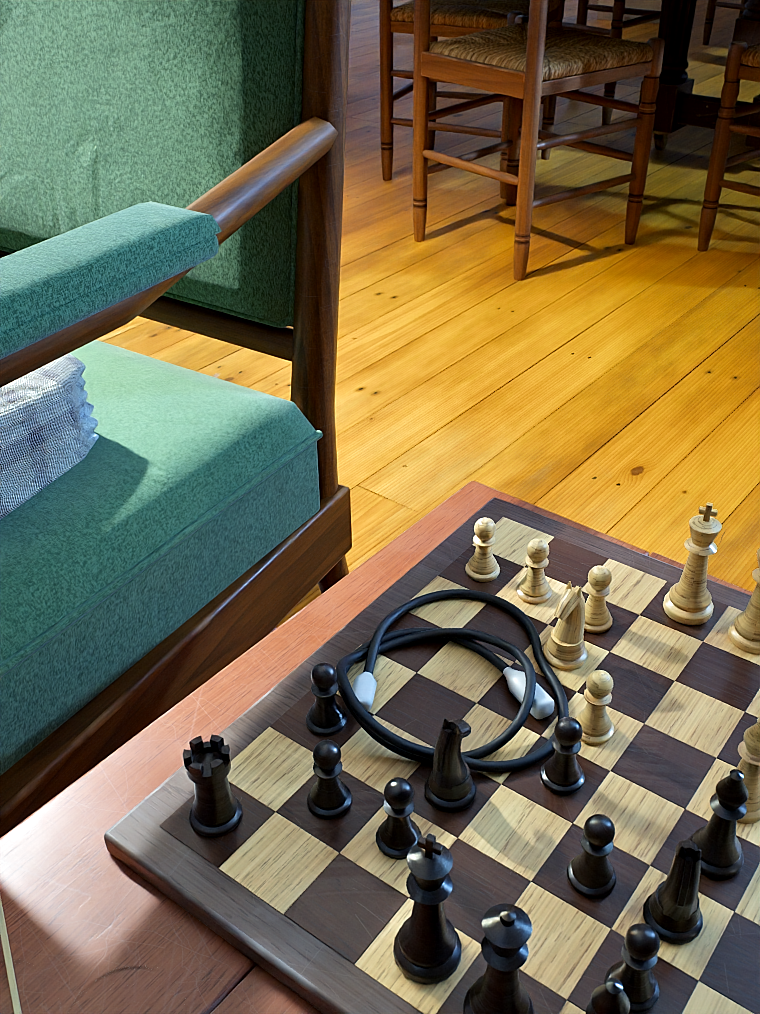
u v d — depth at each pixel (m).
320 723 0.603
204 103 0.884
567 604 0.626
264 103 0.858
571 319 2.136
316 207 0.895
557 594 0.711
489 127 3.390
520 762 0.580
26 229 1.069
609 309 2.175
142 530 0.818
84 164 0.991
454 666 0.654
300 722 0.615
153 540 0.826
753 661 0.654
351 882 0.524
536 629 0.682
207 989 0.494
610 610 0.697
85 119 0.970
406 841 0.533
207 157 0.903
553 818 0.555
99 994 0.493
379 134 3.335
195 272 0.962
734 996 0.472
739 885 0.520
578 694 0.632
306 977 0.482
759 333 2.070
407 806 0.526
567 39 2.283
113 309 0.658
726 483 1.620
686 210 2.689
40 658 0.749
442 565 0.741
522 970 0.484
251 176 0.780
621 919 0.505
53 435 0.819
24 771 0.755
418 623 0.688
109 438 0.888
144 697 0.839
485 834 0.547
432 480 1.637
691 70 4.058
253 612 0.960
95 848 0.562
